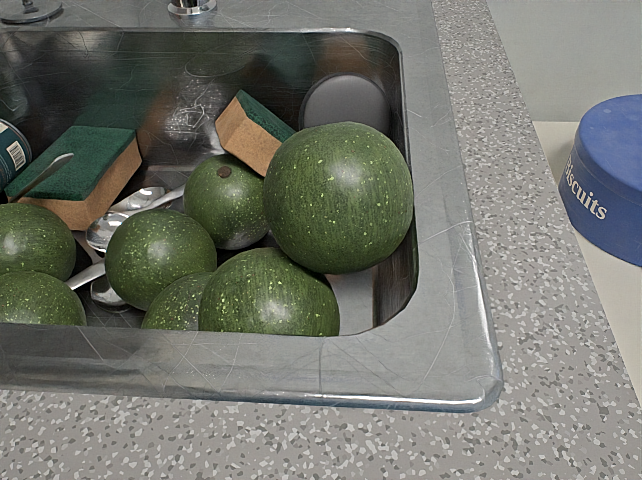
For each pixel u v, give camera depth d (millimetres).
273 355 264
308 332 317
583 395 247
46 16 568
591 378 253
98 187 543
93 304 509
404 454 229
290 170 298
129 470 227
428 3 569
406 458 228
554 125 706
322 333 324
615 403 244
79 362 263
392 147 311
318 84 488
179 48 557
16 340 274
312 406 246
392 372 255
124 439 237
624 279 515
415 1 578
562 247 314
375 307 496
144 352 267
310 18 552
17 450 235
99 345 270
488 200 346
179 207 607
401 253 366
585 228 548
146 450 233
